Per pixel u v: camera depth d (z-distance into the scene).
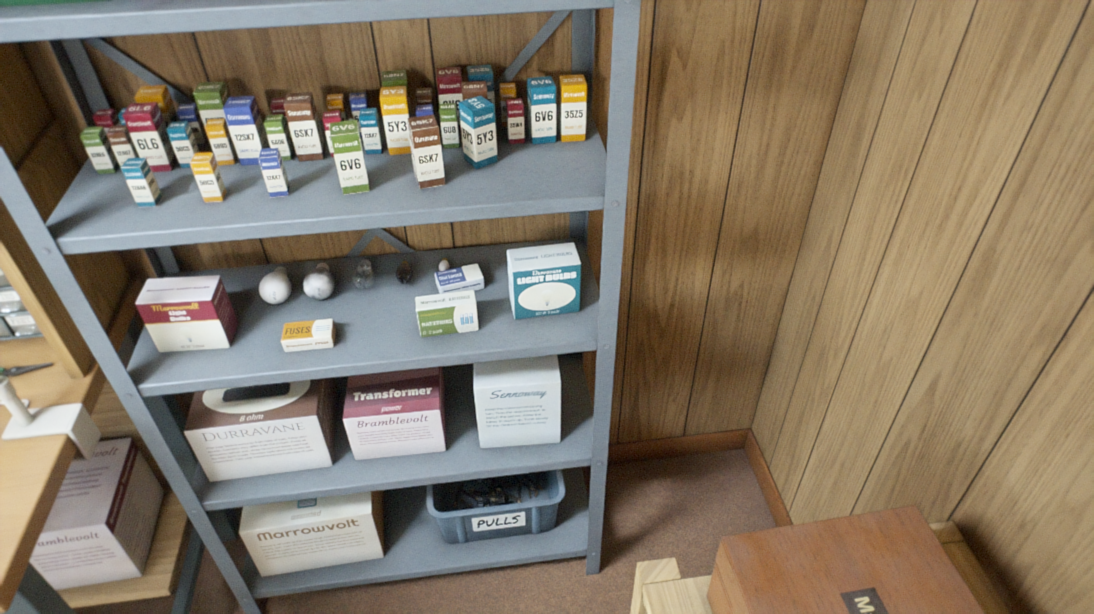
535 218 1.615
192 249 1.546
